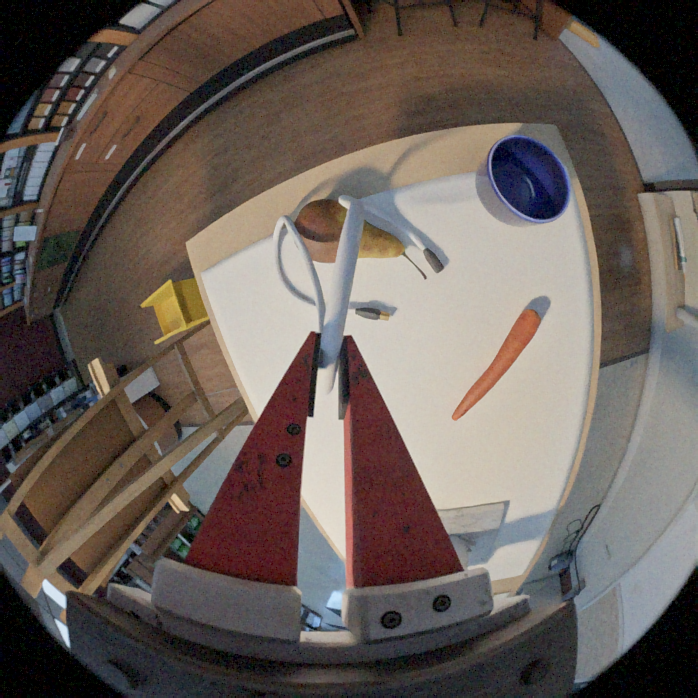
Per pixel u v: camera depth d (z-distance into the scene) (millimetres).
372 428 65
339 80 758
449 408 328
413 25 474
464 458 352
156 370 1814
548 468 320
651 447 704
